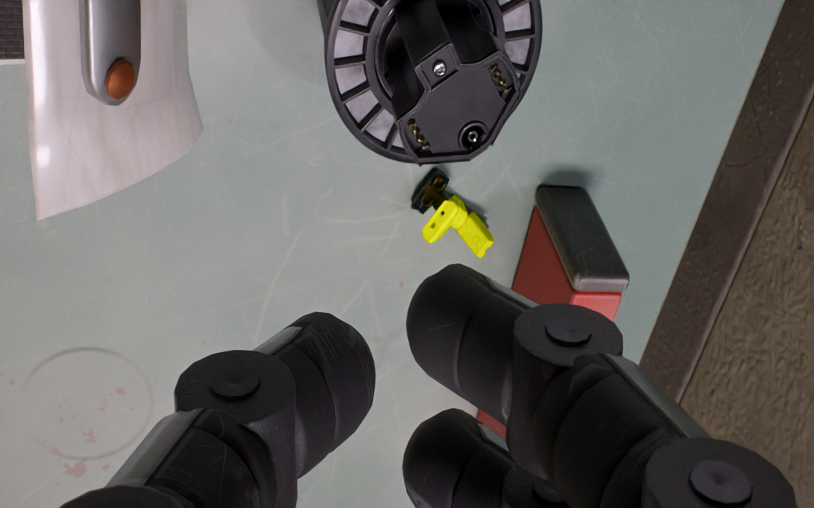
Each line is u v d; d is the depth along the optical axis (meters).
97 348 0.427
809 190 1.235
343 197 0.414
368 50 0.325
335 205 0.415
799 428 1.235
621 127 0.426
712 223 1.411
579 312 0.154
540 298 0.428
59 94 0.239
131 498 0.133
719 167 1.401
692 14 0.405
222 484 0.140
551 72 0.404
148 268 0.411
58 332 0.418
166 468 0.139
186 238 0.408
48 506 0.467
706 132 0.437
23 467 0.452
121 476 0.140
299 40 0.374
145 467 0.140
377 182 0.414
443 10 0.320
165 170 0.390
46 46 0.232
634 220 0.454
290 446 0.157
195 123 0.290
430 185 0.417
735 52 0.419
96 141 0.249
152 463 0.140
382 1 0.320
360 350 0.172
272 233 0.415
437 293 0.162
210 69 0.372
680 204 0.455
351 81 0.333
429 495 0.170
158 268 0.412
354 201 0.416
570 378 0.141
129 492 0.134
